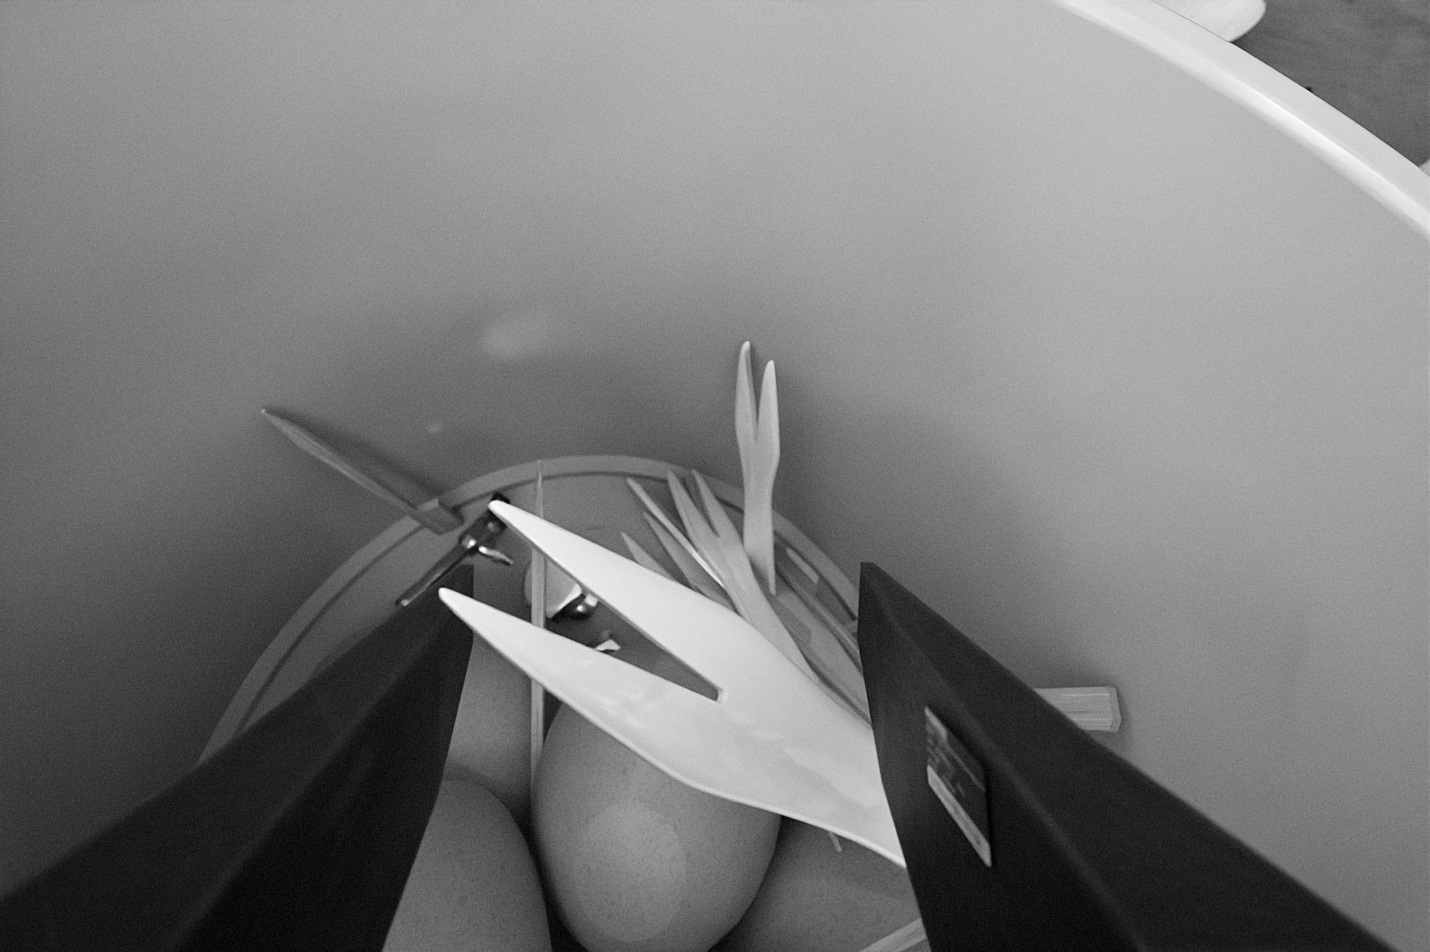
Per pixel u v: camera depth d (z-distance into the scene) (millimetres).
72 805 202
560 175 188
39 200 132
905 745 92
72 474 167
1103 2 136
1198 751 179
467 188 184
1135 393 172
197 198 151
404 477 271
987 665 88
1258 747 166
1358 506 142
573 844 191
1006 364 194
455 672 101
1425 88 500
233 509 216
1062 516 202
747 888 197
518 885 184
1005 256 177
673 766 94
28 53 118
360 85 153
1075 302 172
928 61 154
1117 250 159
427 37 151
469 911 173
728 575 261
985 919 76
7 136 123
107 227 143
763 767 98
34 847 193
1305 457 147
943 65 154
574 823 192
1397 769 142
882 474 251
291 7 136
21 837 188
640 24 158
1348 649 148
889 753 96
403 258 194
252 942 64
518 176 185
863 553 283
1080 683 210
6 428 150
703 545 270
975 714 80
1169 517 175
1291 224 135
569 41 159
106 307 152
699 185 193
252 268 171
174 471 191
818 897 205
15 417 150
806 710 102
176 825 66
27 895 60
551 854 195
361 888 79
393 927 168
